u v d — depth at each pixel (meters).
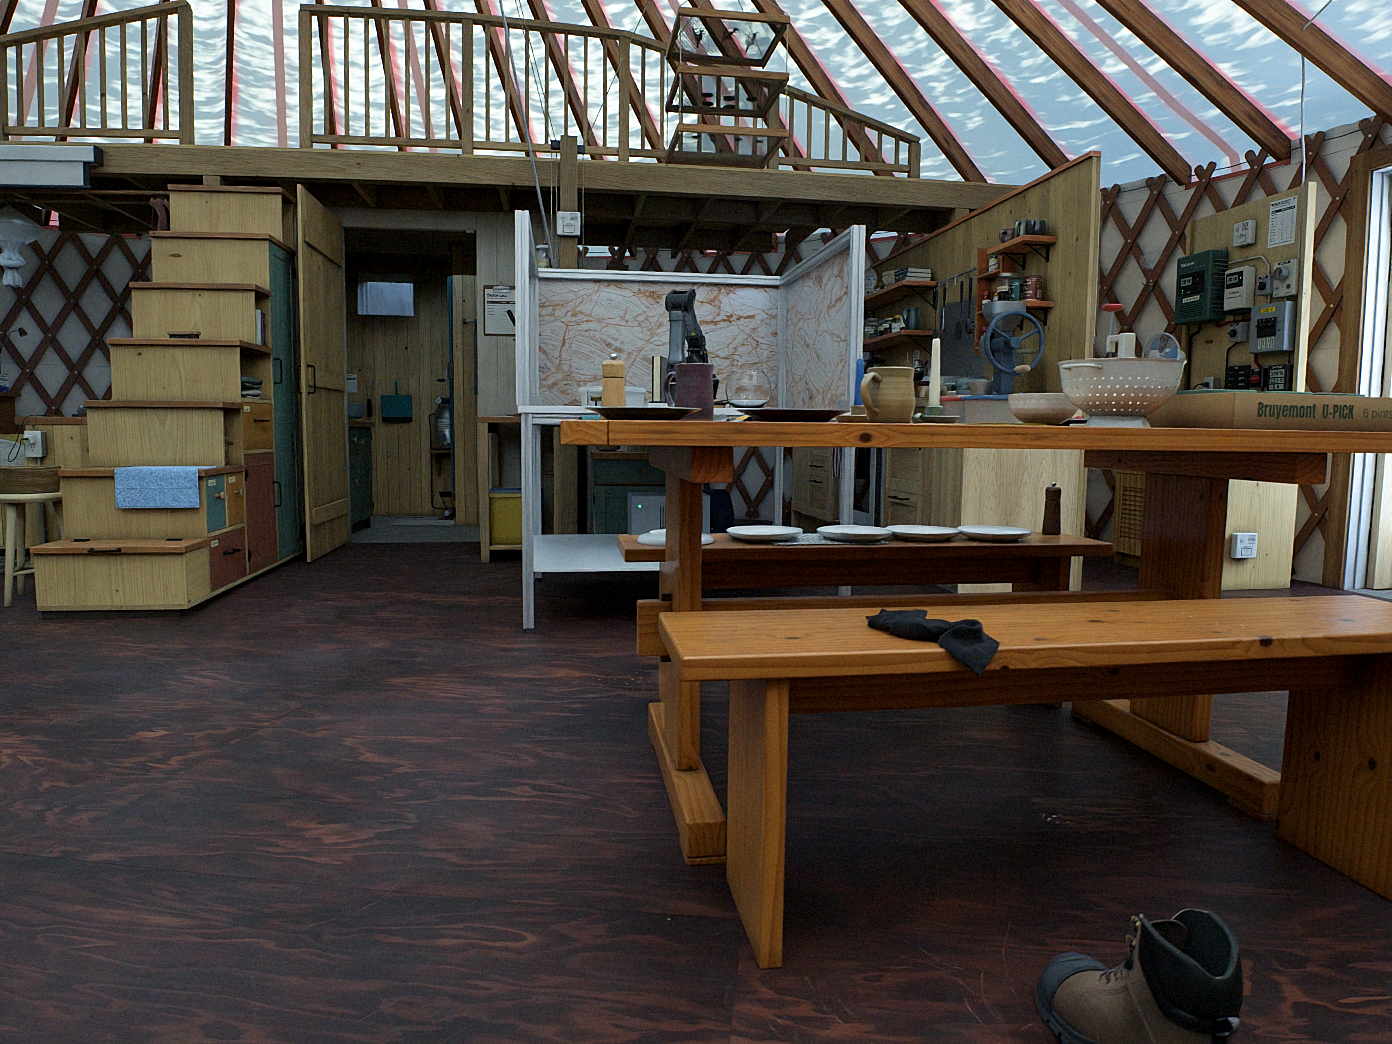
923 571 2.367
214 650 2.856
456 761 1.935
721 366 4.289
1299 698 1.530
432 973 1.170
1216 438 1.466
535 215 5.523
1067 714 2.293
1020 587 2.507
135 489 3.451
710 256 7.211
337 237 5.249
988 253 4.354
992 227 4.654
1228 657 1.228
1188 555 1.865
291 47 5.212
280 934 1.251
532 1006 1.106
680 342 3.227
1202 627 1.298
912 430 1.385
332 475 5.150
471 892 1.383
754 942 1.219
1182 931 0.941
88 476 3.447
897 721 2.235
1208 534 1.807
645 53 4.984
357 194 5.347
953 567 2.378
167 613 3.342
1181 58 4.069
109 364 6.484
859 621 1.328
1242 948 1.228
